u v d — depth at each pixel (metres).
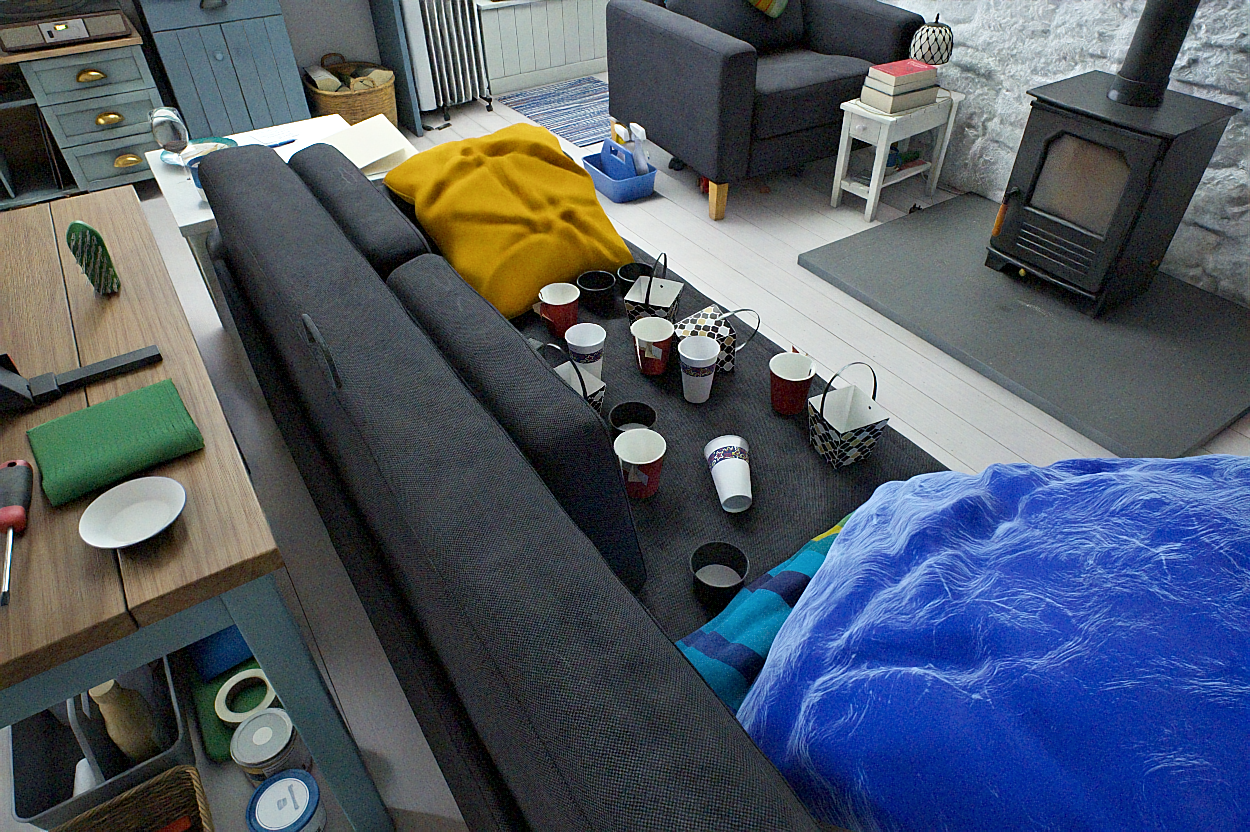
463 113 4.085
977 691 0.603
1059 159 2.364
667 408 1.546
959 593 0.675
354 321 1.051
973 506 0.761
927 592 0.690
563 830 0.620
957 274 2.696
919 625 0.671
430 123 3.977
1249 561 0.605
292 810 1.291
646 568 1.243
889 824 0.619
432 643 0.936
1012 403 2.222
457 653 0.778
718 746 0.600
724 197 3.056
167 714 1.503
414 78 3.806
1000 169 3.104
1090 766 0.531
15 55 2.807
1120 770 0.516
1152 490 0.695
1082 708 0.548
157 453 0.944
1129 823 0.505
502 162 1.855
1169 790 0.496
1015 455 2.058
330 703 1.072
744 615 1.072
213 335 2.525
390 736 1.483
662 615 1.177
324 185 1.464
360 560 1.065
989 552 0.716
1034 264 2.540
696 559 1.210
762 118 2.904
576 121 3.962
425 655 0.935
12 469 0.909
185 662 1.578
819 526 1.306
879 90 2.861
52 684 0.832
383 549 1.033
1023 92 2.919
